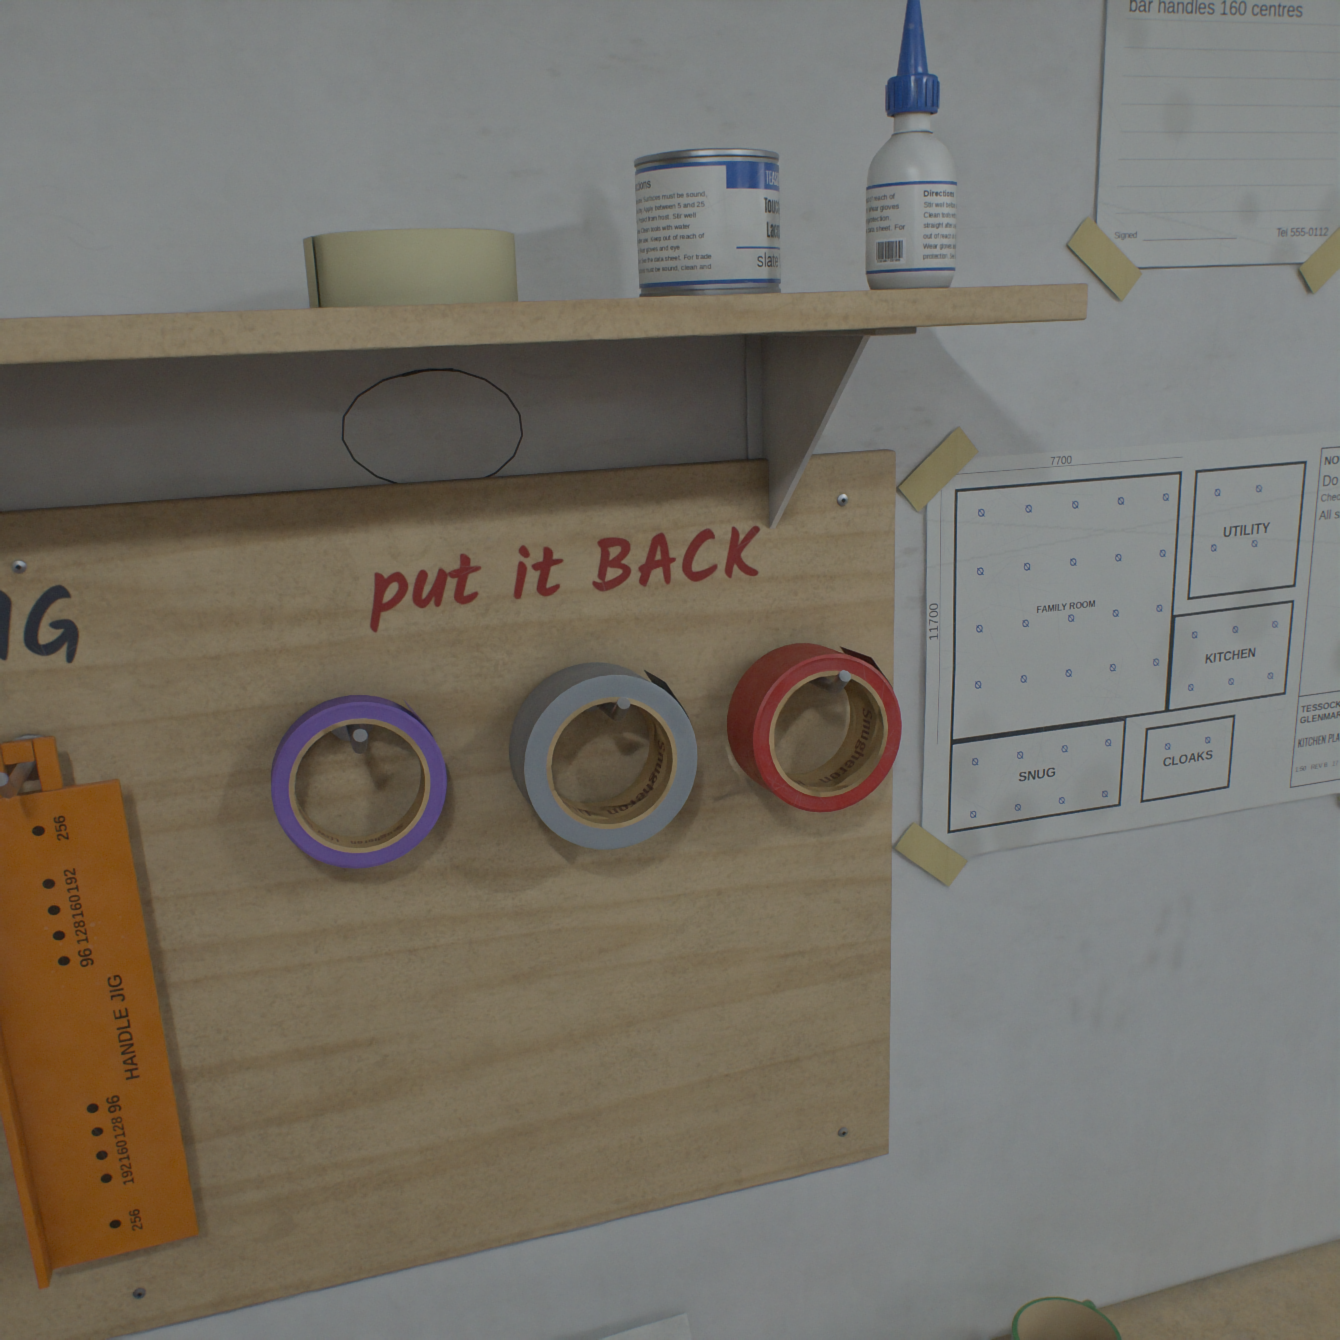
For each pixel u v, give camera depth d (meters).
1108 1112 1.088
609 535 0.824
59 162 0.700
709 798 0.890
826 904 0.938
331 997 0.842
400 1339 0.936
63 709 0.751
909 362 0.875
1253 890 1.078
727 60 0.792
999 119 0.853
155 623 0.755
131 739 0.767
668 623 0.850
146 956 0.763
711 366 0.835
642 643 0.848
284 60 0.721
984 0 0.831
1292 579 1.010
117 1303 0.848
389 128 0.745
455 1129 0.891
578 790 0.859
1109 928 1.042
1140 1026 1.076
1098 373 0.920
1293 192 0.928
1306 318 0.961
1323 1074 1.154
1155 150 0.888
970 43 0.835
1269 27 0.891
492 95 0.757
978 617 0.932
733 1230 1.002
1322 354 0.973
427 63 0.743
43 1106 0.765
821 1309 1.046
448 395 0.790
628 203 0.795
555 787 0.854
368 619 0.791
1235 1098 1.129
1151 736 1.002
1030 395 0.908
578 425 0.818
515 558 0.810
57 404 0.727
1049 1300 1.016
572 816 0.788
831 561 0.875
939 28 0.827
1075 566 0.947
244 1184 0.855
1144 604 0.971
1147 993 1.070
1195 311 0.931
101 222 0.713
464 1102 0.889
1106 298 0.908
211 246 0.732
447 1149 0.893
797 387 0.787
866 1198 1.033
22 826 0.726
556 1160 0.921
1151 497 0.952
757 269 0.685
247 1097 0.841
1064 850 1.010
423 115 0.749
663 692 0.792
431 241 0.621
